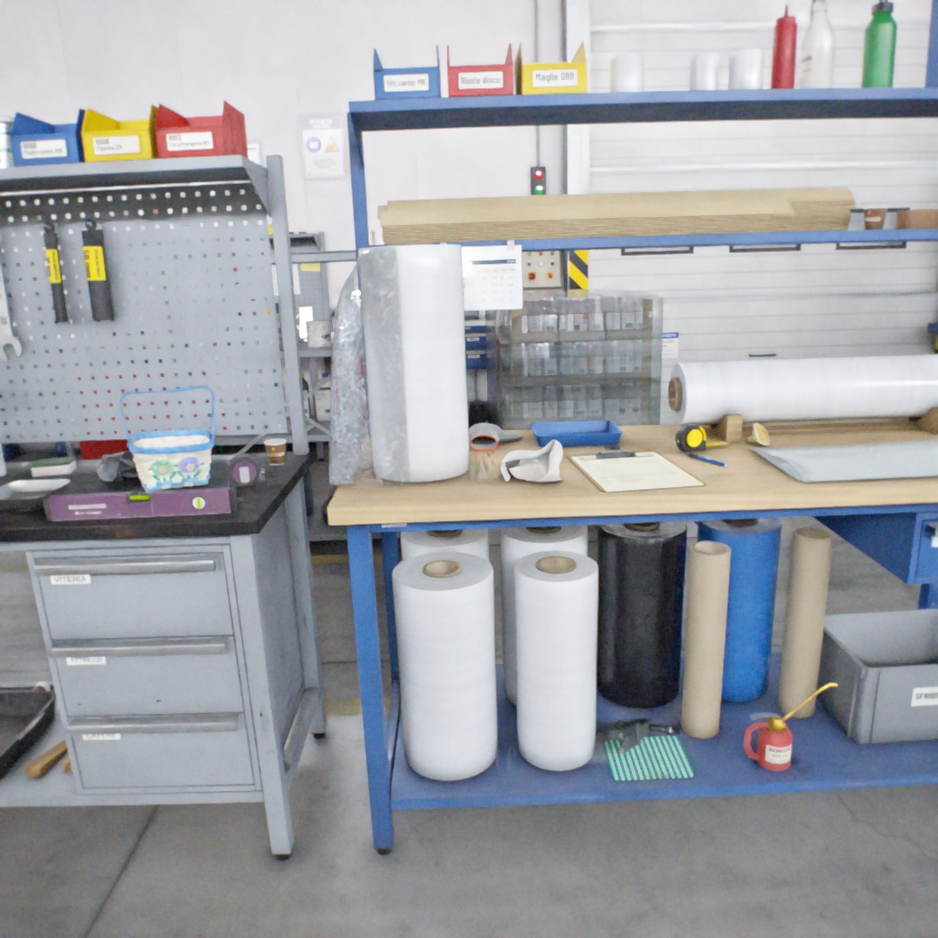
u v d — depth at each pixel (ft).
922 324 19.133
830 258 18.867
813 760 5.911
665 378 19.433
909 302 18.982
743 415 6.346
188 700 5.393
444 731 5.705
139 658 5.300
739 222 5.852
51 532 4.909
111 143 5.291
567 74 5.480
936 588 7.289
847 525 6.075
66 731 5.453
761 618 6.530
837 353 19.309
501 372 13.727
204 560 5.017
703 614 5.969
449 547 6.259
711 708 6.180
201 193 6.099
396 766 6.051
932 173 18.342
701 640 6.031
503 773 5.921
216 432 6.626
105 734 5.454
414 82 5.483
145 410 6.567
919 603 7.461
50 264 6.066
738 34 17.658
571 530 6.535
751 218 5.845
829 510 5.116
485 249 5.778
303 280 19.120
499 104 5.516
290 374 6.441
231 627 5.243
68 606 5.189
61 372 6.469
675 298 19.093
